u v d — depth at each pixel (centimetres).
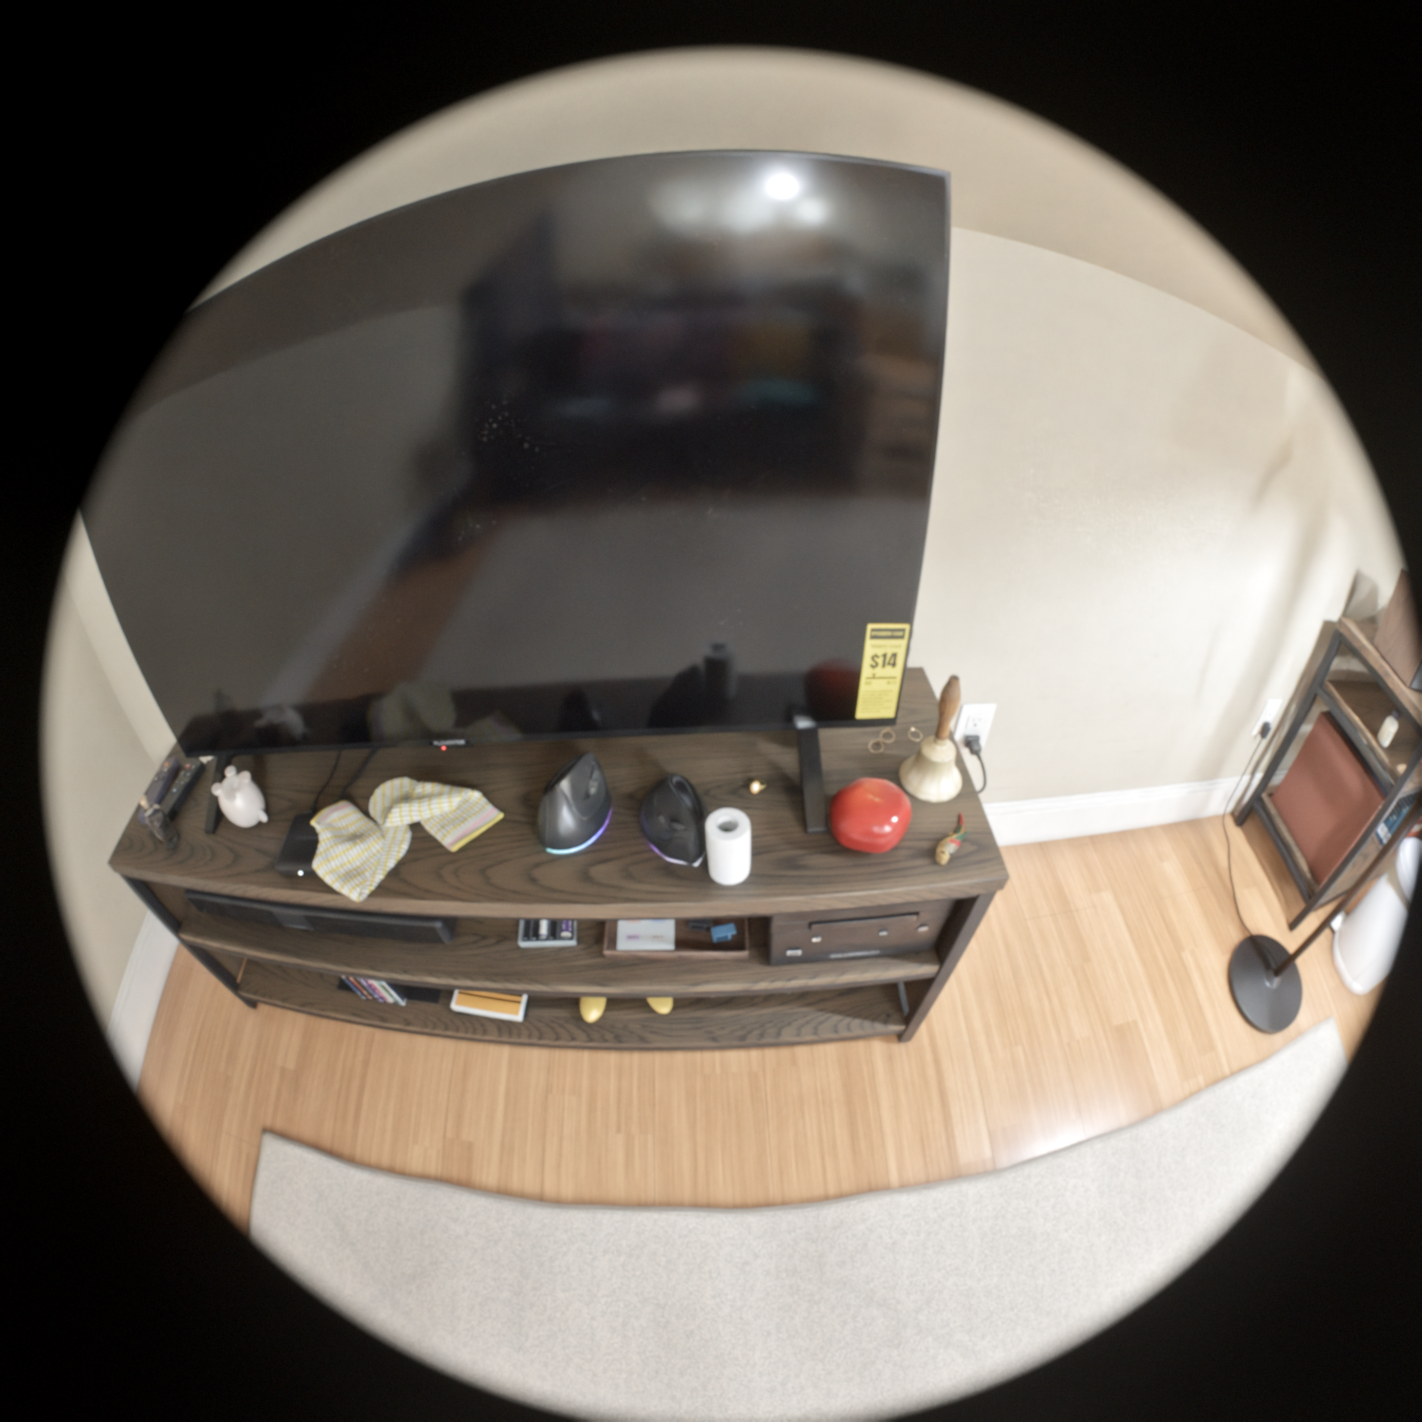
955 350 67.1
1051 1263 64.3
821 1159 86.4
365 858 67.6
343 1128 83.3
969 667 102.7
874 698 73.7
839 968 82.2
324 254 33.7
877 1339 59.0
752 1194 82.0
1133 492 79.6
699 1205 80.5
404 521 55.1
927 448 53.5
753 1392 52.4
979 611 95.2
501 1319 60.0
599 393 48.9
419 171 37.4
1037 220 49.2
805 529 59.2
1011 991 107.8
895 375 48.6
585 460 53.2
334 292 37.0
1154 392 67.5
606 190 35.4
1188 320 57.7
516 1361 53.7
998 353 66.8
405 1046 99.0
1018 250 55.7
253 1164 71.2
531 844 71.1
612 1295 66.5
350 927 80.9
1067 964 110.7
